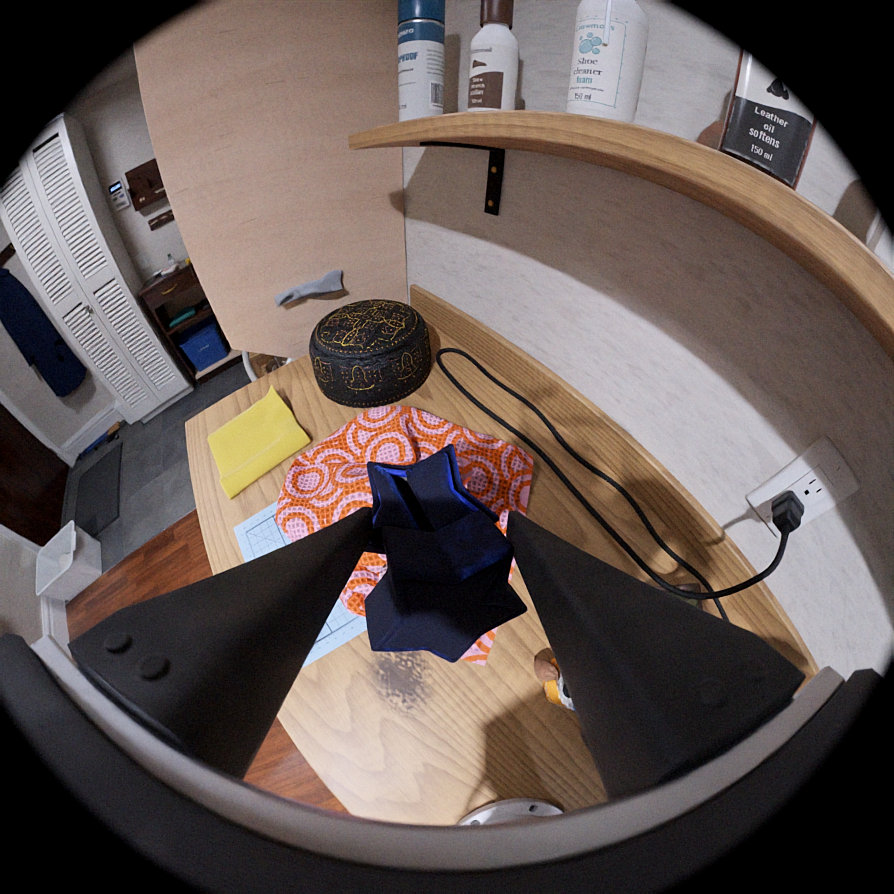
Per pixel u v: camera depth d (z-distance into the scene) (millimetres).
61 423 1096
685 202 127
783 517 137
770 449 158
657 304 205
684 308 184
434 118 138
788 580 154
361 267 449
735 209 64
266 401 400
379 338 354
